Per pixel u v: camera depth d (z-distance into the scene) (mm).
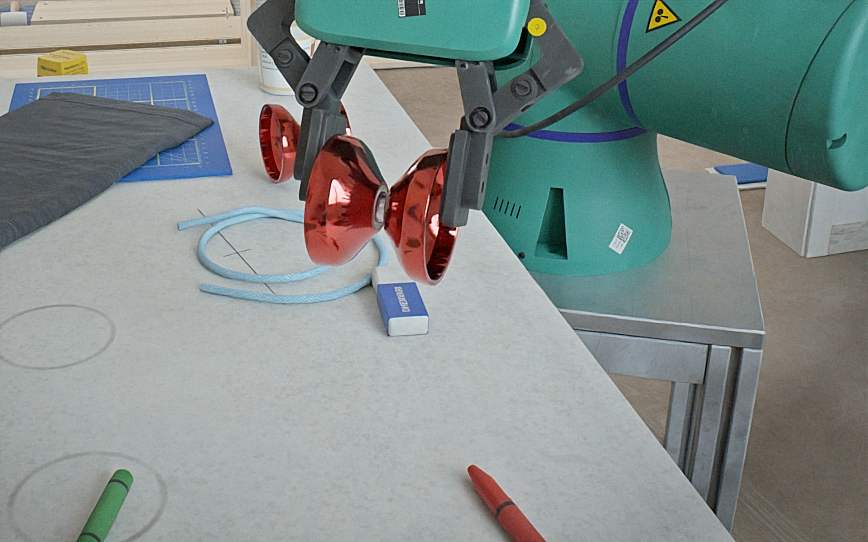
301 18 469
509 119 453
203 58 3387
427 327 584
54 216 716
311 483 464
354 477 468
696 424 841
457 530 434
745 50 722
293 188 778
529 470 471
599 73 819
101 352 565
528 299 622
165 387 535
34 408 514
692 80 754
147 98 956
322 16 466
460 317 603
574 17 829
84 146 820
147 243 690
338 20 463
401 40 454
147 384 537
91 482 461
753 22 724
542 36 451
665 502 447
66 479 463
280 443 492
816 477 1462
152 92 972
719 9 745
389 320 580
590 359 560
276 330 589
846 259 2114
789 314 1912
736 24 732
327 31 464
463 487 461
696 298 835
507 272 655
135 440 492
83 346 570
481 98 446
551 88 448
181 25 3766
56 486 458
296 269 659
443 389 535
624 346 818
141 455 481
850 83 677
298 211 729
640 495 452
